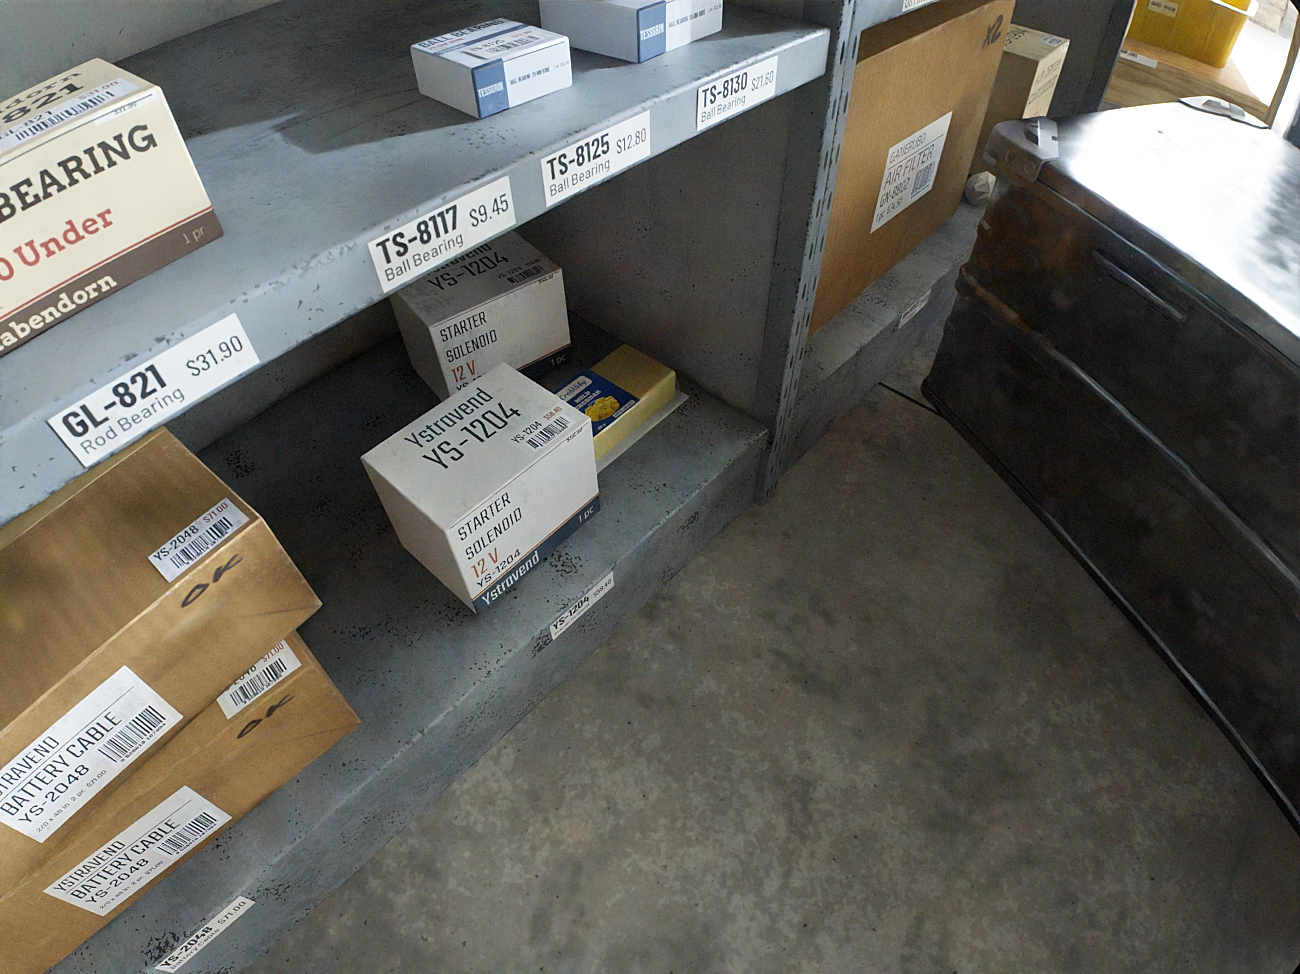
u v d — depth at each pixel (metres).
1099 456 0.685
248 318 0.261
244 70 0.432
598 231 0.744
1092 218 0.594
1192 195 0.588
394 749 0.516
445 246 0.311
